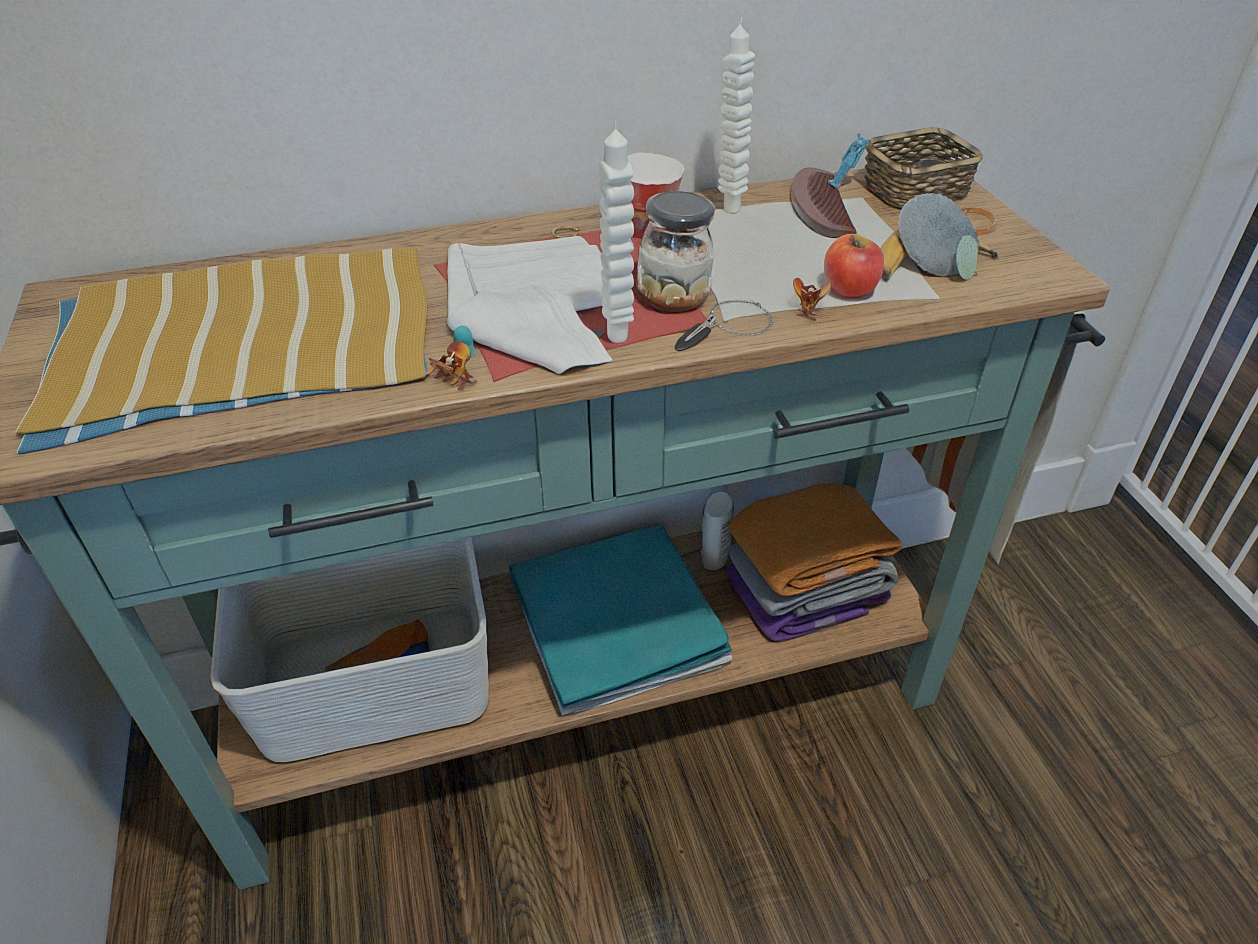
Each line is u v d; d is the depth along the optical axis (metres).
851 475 1.710
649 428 1.061
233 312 1.053
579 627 1.480
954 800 1.528
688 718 1.644
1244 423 1.690
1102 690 1.683
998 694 1.677
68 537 0.936
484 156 1.188
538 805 1.525
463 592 1.543
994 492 1.314
